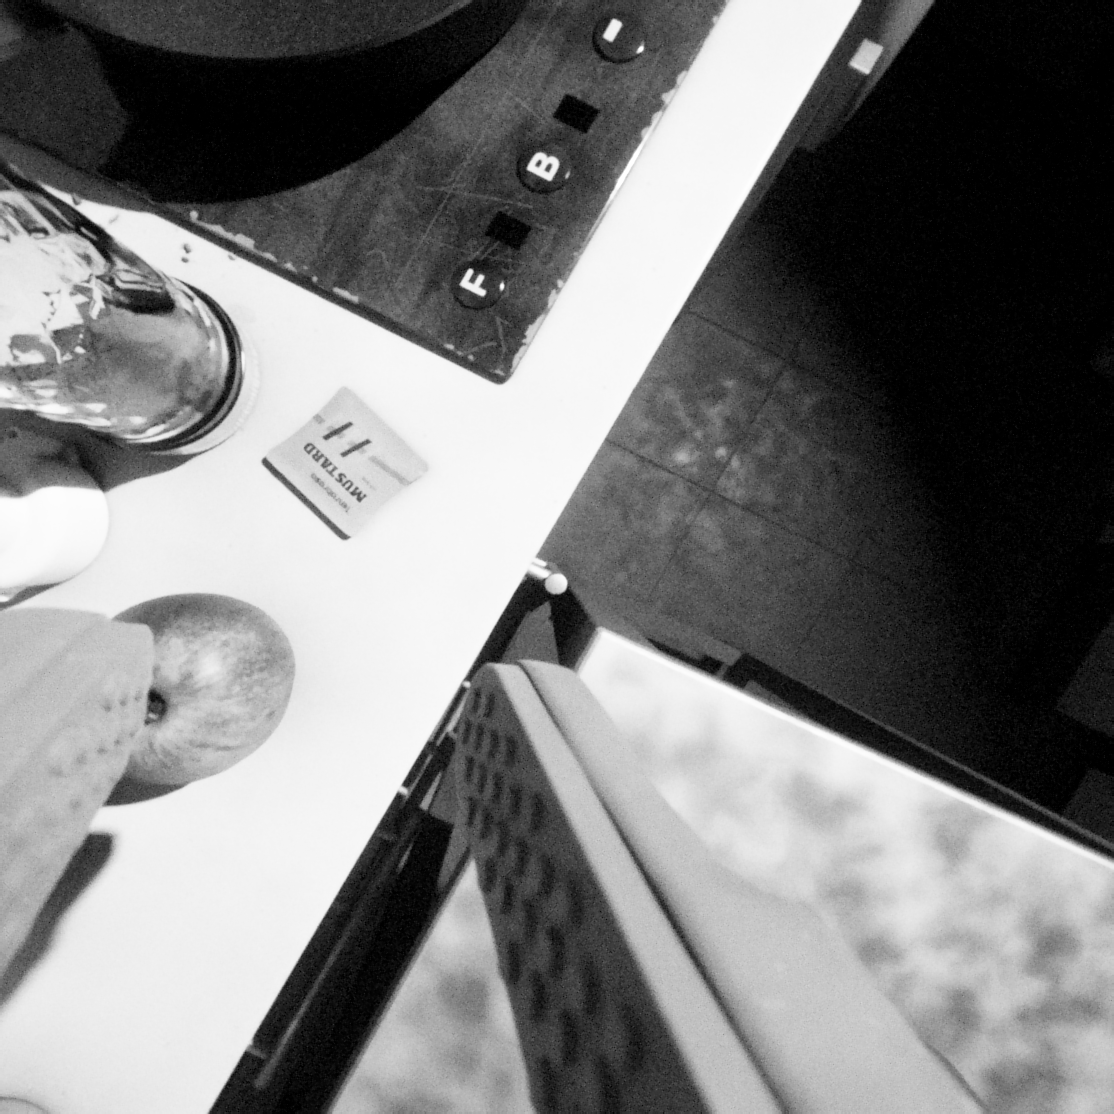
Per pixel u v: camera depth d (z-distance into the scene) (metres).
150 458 0.241
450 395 0.241
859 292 1.106
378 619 0.243
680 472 1.112
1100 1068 0.253
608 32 0.231
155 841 0.245
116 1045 0.247
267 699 0.196
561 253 0.235
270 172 0.233
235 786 0.245
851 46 0.489
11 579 0.216
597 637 0.247
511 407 0.242
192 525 0.242
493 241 0.235
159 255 0.239
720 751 0.248
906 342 1.109
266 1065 0.347
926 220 1.104
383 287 0.235
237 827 0.245
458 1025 0.250
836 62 0.508
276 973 0.247
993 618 1.124
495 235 0.234
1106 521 1.113
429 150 0.234
